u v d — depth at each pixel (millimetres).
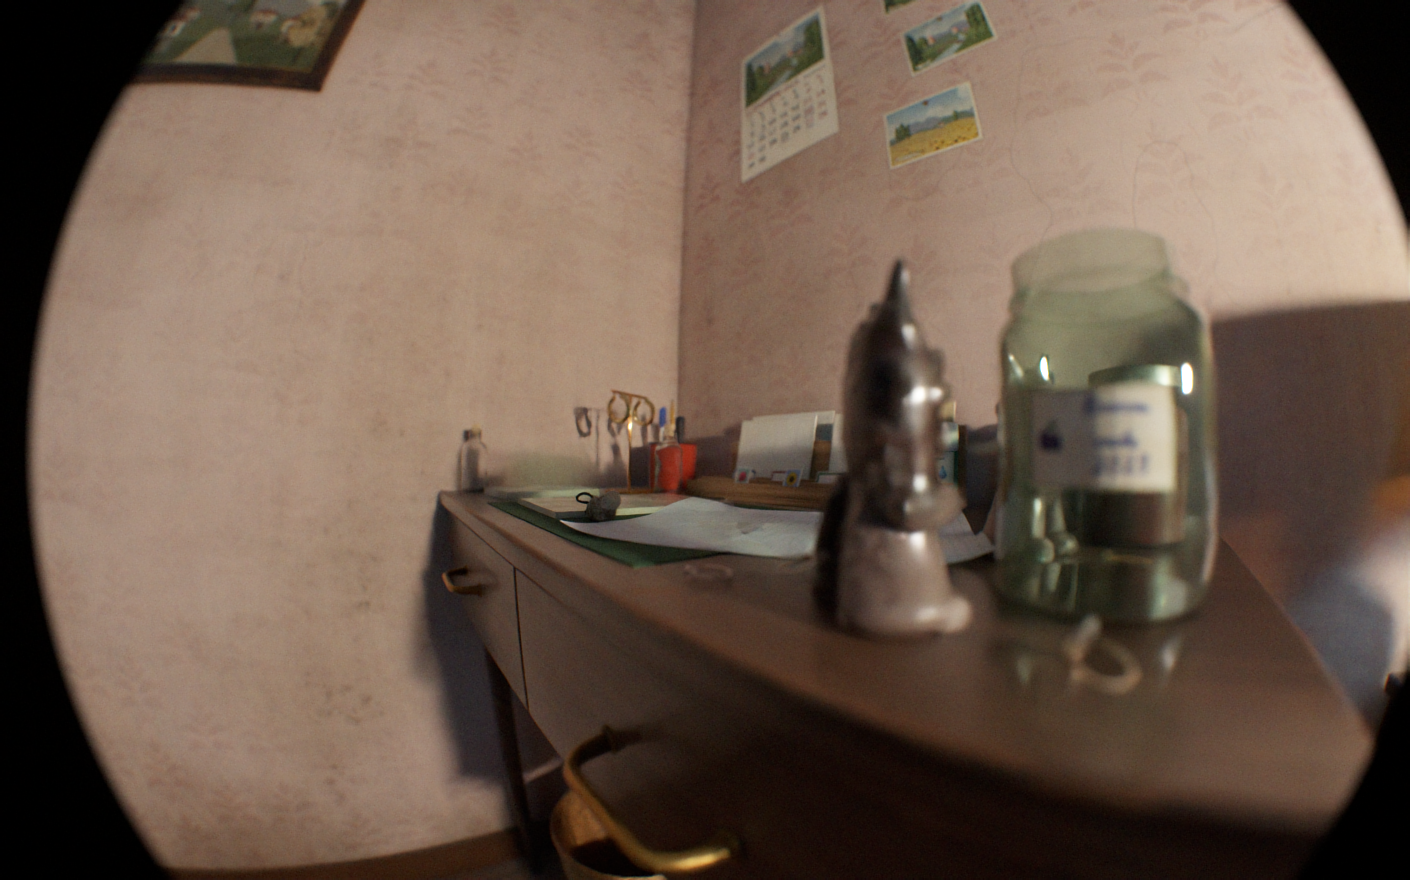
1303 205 201
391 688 587
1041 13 380
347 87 496
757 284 803
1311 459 225
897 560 140
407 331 629
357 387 578
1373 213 133
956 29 478
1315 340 216
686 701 160
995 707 85
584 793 162
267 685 445
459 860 597
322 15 413
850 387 157
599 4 807
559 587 223
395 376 619
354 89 505
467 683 676
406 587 623
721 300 878
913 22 530
